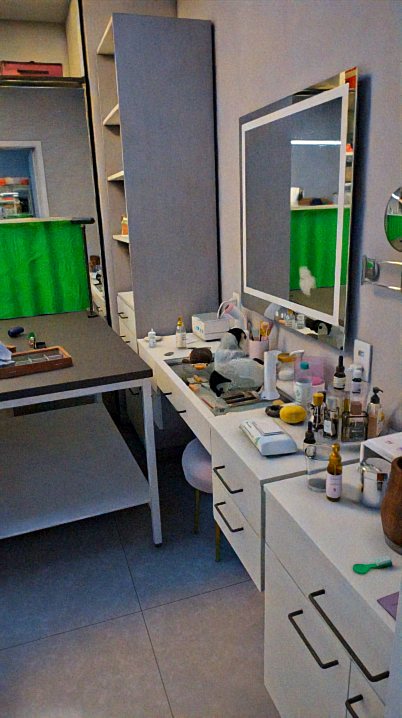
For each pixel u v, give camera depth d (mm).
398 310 1384
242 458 1339
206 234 2575
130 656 1626
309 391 1554
